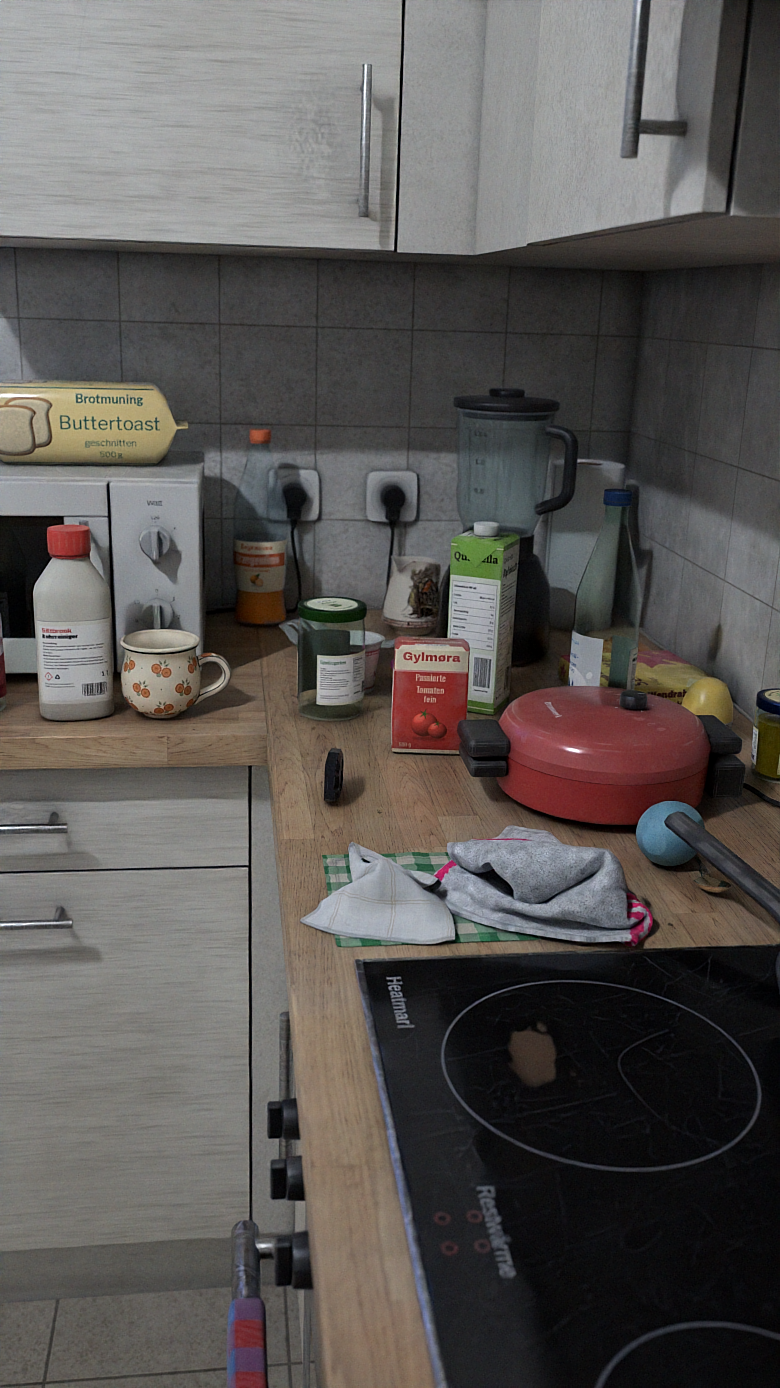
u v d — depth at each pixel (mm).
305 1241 781
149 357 1862
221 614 1962
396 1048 823
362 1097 779
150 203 1481
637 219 927
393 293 1877
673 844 1087
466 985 903
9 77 1420
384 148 1494
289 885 1059
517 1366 579
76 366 1853
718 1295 625
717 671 1641
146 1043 1578
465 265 1878
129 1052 1579
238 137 1470
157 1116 1614
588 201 1051
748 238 1035
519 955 949
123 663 1453
